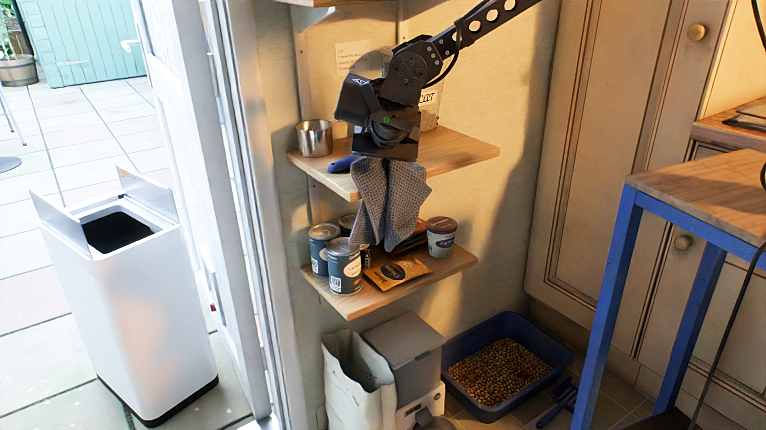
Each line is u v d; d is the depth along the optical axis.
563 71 1.470
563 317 1.830
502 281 1.802
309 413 1.487
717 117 1.211
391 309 1.519
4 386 1.730
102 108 4.751
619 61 1.325
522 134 1.557
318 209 1.213
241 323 1.385
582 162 1.506
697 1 1.138
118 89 5.394
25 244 2.567
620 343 1.580
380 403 1.250
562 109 1.510
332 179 0.963
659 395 1.367
